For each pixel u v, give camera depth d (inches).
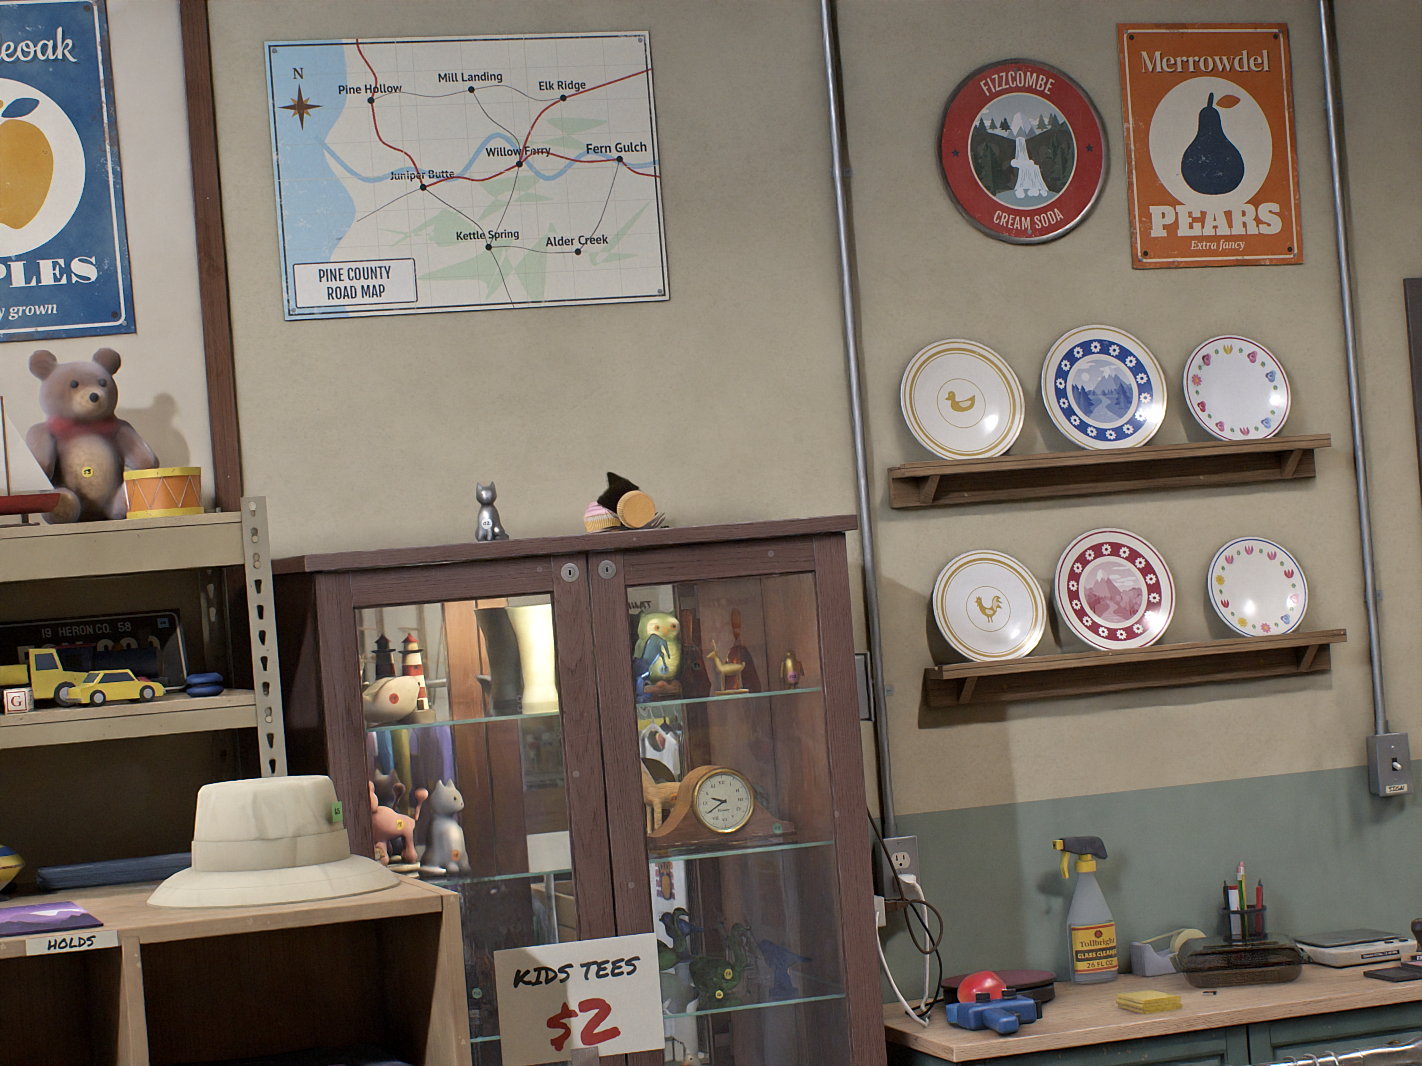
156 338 206.19
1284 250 230.51
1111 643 223.51
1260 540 229.15
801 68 220.04
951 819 221.54
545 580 197.01
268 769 187.71
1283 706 229.47
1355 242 232.44
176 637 204.83
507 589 196.27
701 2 218.03
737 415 217.83
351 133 210.31
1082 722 224.73
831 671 202.39
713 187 217.85
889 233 221.58
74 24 205.10
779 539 201.65
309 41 209.66
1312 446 227.11
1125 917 225.23
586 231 214.90
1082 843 221.26
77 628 203.55
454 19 212.80
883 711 219.39
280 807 133.62
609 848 198.09
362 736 193.28
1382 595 232.07
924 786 221.02
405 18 211.80
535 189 213.93
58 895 190.23
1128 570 225.66
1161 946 225.99
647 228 216.18
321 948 143.20
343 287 209.81
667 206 216.82
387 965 141.93
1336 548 231.16
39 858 202.89
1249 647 225.10
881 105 221.71
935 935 220.91
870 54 221.59
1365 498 231.04
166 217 206.64
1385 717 231.04
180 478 188.30
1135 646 223.87
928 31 222.95
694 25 217.82
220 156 207.82
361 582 193.57
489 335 212.82
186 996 141.32
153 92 206.64
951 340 222.44
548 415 213.86
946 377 222.11
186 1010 141.30
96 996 136.30
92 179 205.13
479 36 213.12
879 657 219.44
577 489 214.29
